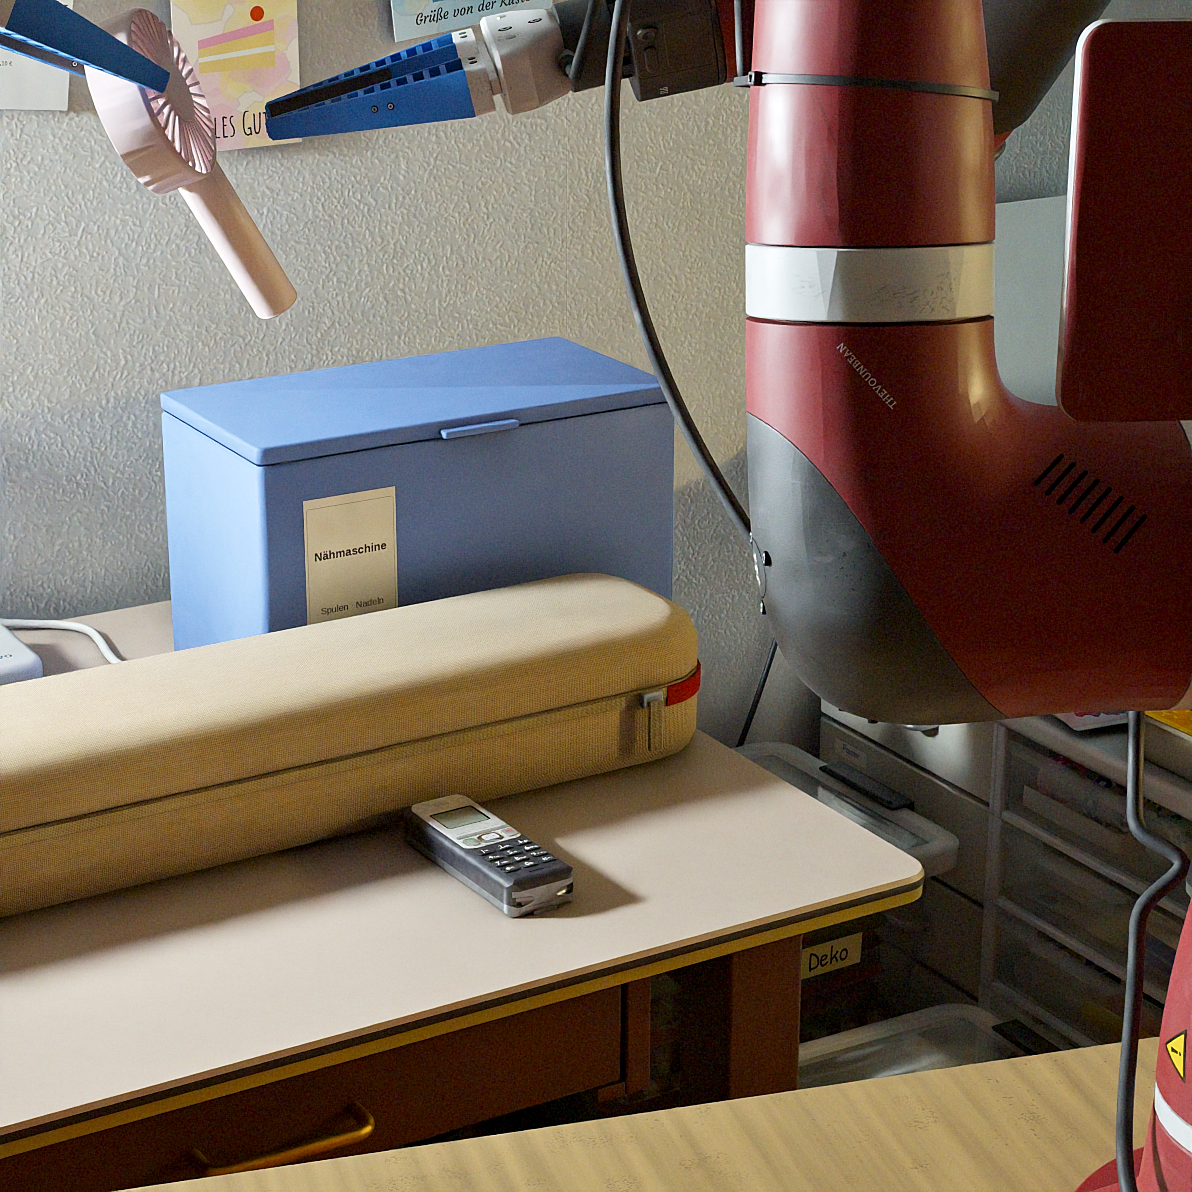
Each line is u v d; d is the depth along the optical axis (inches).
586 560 76.85
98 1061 57.26
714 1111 53.06
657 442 76.94
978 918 94.96
